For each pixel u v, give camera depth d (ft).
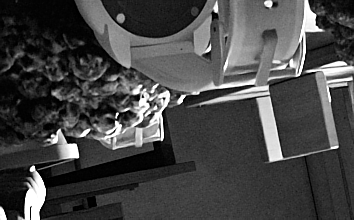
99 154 9.797
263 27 0.651
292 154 2.457
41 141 0.954
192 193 10.608
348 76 2.727
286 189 11.675
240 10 0.635
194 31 0.822
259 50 0.664
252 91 2.584
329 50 2.234
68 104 0.896
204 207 10.703
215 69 0.657
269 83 2.440
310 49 2.281
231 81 0.664
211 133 10.936
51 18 0.840
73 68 0.846
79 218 6.939
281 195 11.599
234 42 0.644
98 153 9.790
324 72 2.437
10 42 0.851
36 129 0.906
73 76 0.864
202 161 10.779
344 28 1.012
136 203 10.044
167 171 7.284
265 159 2.803
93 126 0.916
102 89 0.872
